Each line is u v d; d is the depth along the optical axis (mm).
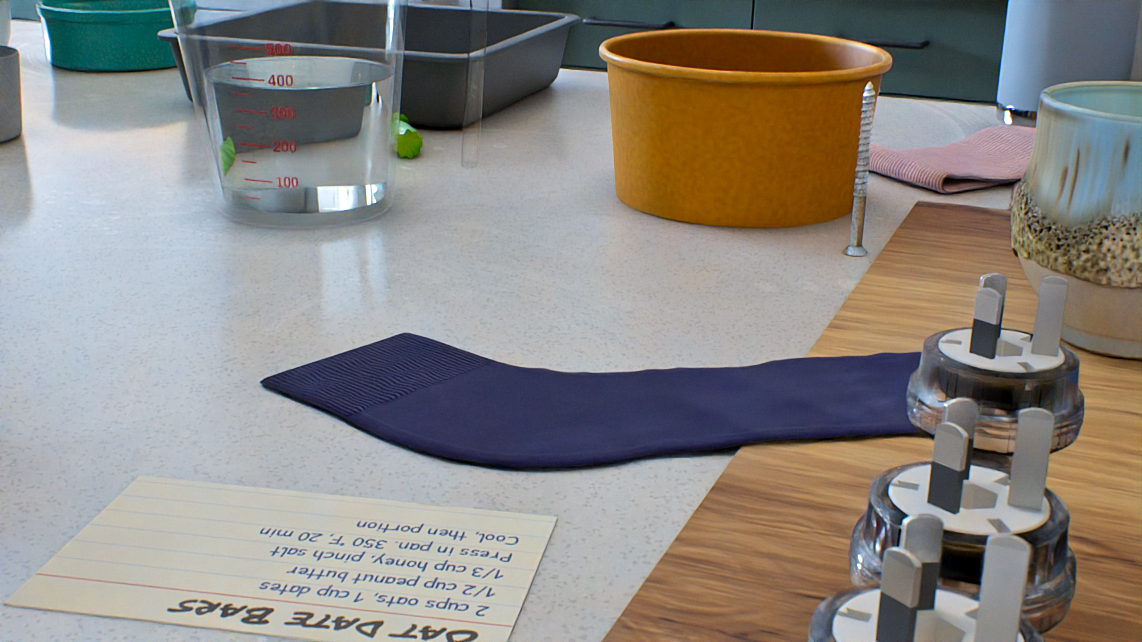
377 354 528
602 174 812
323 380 502
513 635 353
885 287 618
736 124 690
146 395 492
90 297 589
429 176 799
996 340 348
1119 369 530
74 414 475
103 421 471
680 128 701
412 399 488
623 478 438
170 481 428
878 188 795
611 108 748
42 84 1038
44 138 869
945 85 2121
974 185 795
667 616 359
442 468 442
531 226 706
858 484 433
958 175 782
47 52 1108
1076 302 530
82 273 619
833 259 664
